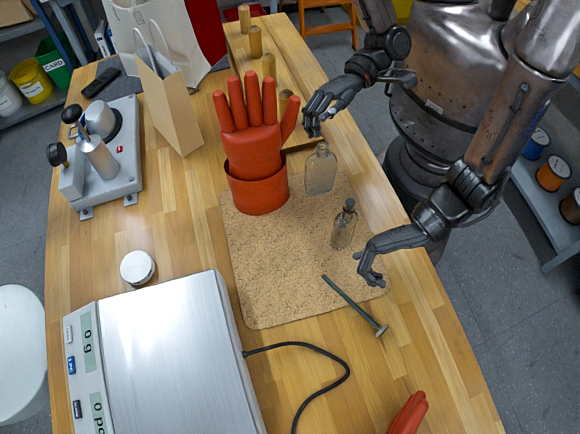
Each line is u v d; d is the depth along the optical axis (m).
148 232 0.648
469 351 0.527
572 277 1.495
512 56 0.291
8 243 1.635
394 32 0.544
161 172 0.720
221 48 0.891
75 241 0.639
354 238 0.633
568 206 1.406
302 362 0.530
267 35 0.947
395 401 0.494
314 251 0.621
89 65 0.956
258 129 0.495
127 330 0.472
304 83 0.854
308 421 0.483
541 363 1.296
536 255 1.567
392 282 0.593
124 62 0.852
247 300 0.578
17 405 0.665
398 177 1.067
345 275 0.598
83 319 0.497
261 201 0.620
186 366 0.448
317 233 0.639
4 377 0.696
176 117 0.647
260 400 0.500
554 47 0.247
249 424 0.411
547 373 1.271
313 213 0.660
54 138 2.036
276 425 0.481
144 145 0.761
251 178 0.567
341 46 2.421
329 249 0.622
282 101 0.680
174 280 0.512
